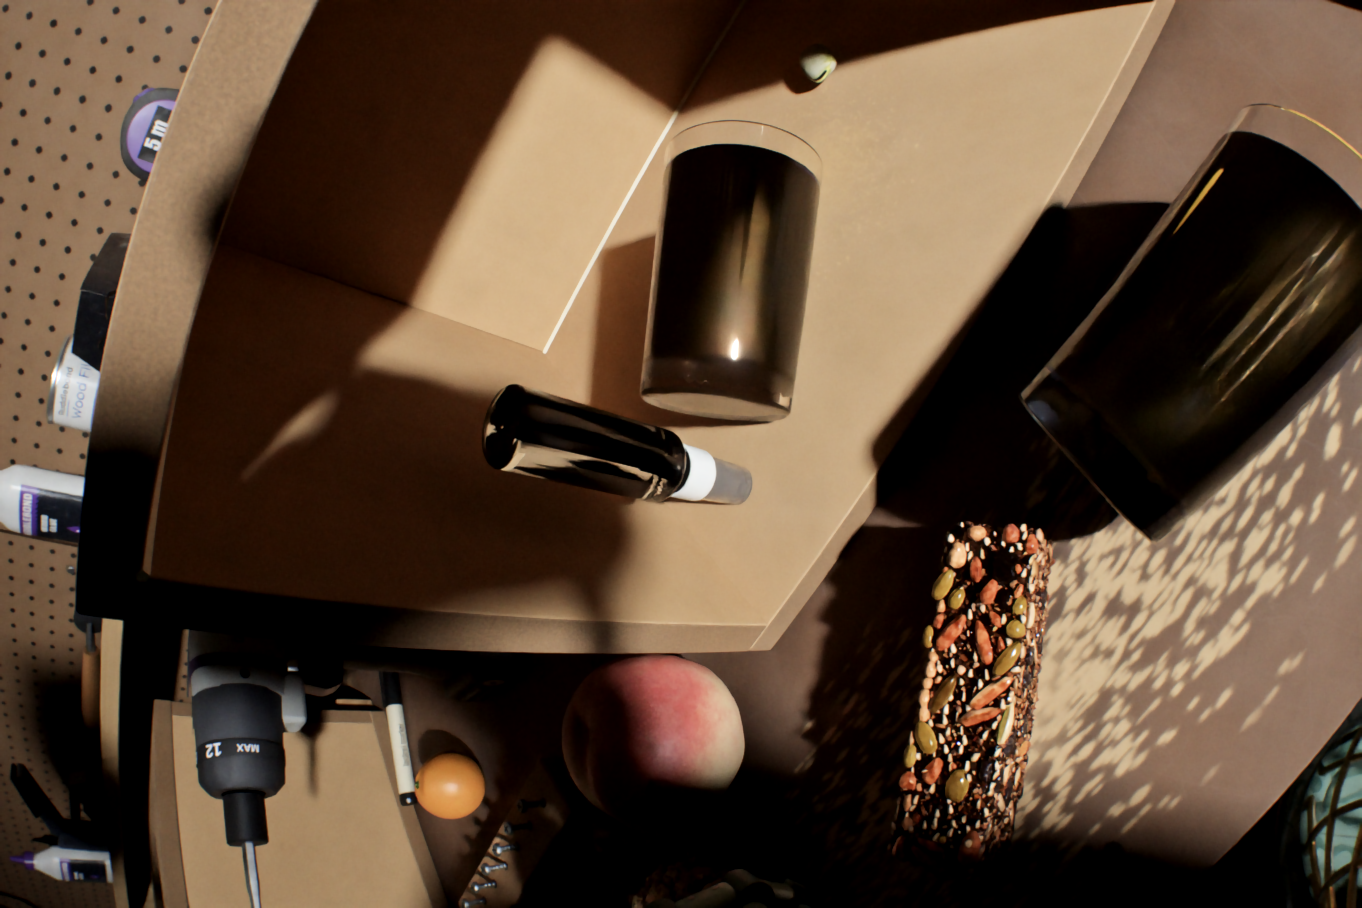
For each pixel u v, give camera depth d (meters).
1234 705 0.159
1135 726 0.180
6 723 0.554
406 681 0.558
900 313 0.262
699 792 0.246
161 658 0.659
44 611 0.539
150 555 0.126
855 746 0.252
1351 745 0.456
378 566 0.176
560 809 0.333
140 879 0.711
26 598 0.519
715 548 0.308
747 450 0.306
